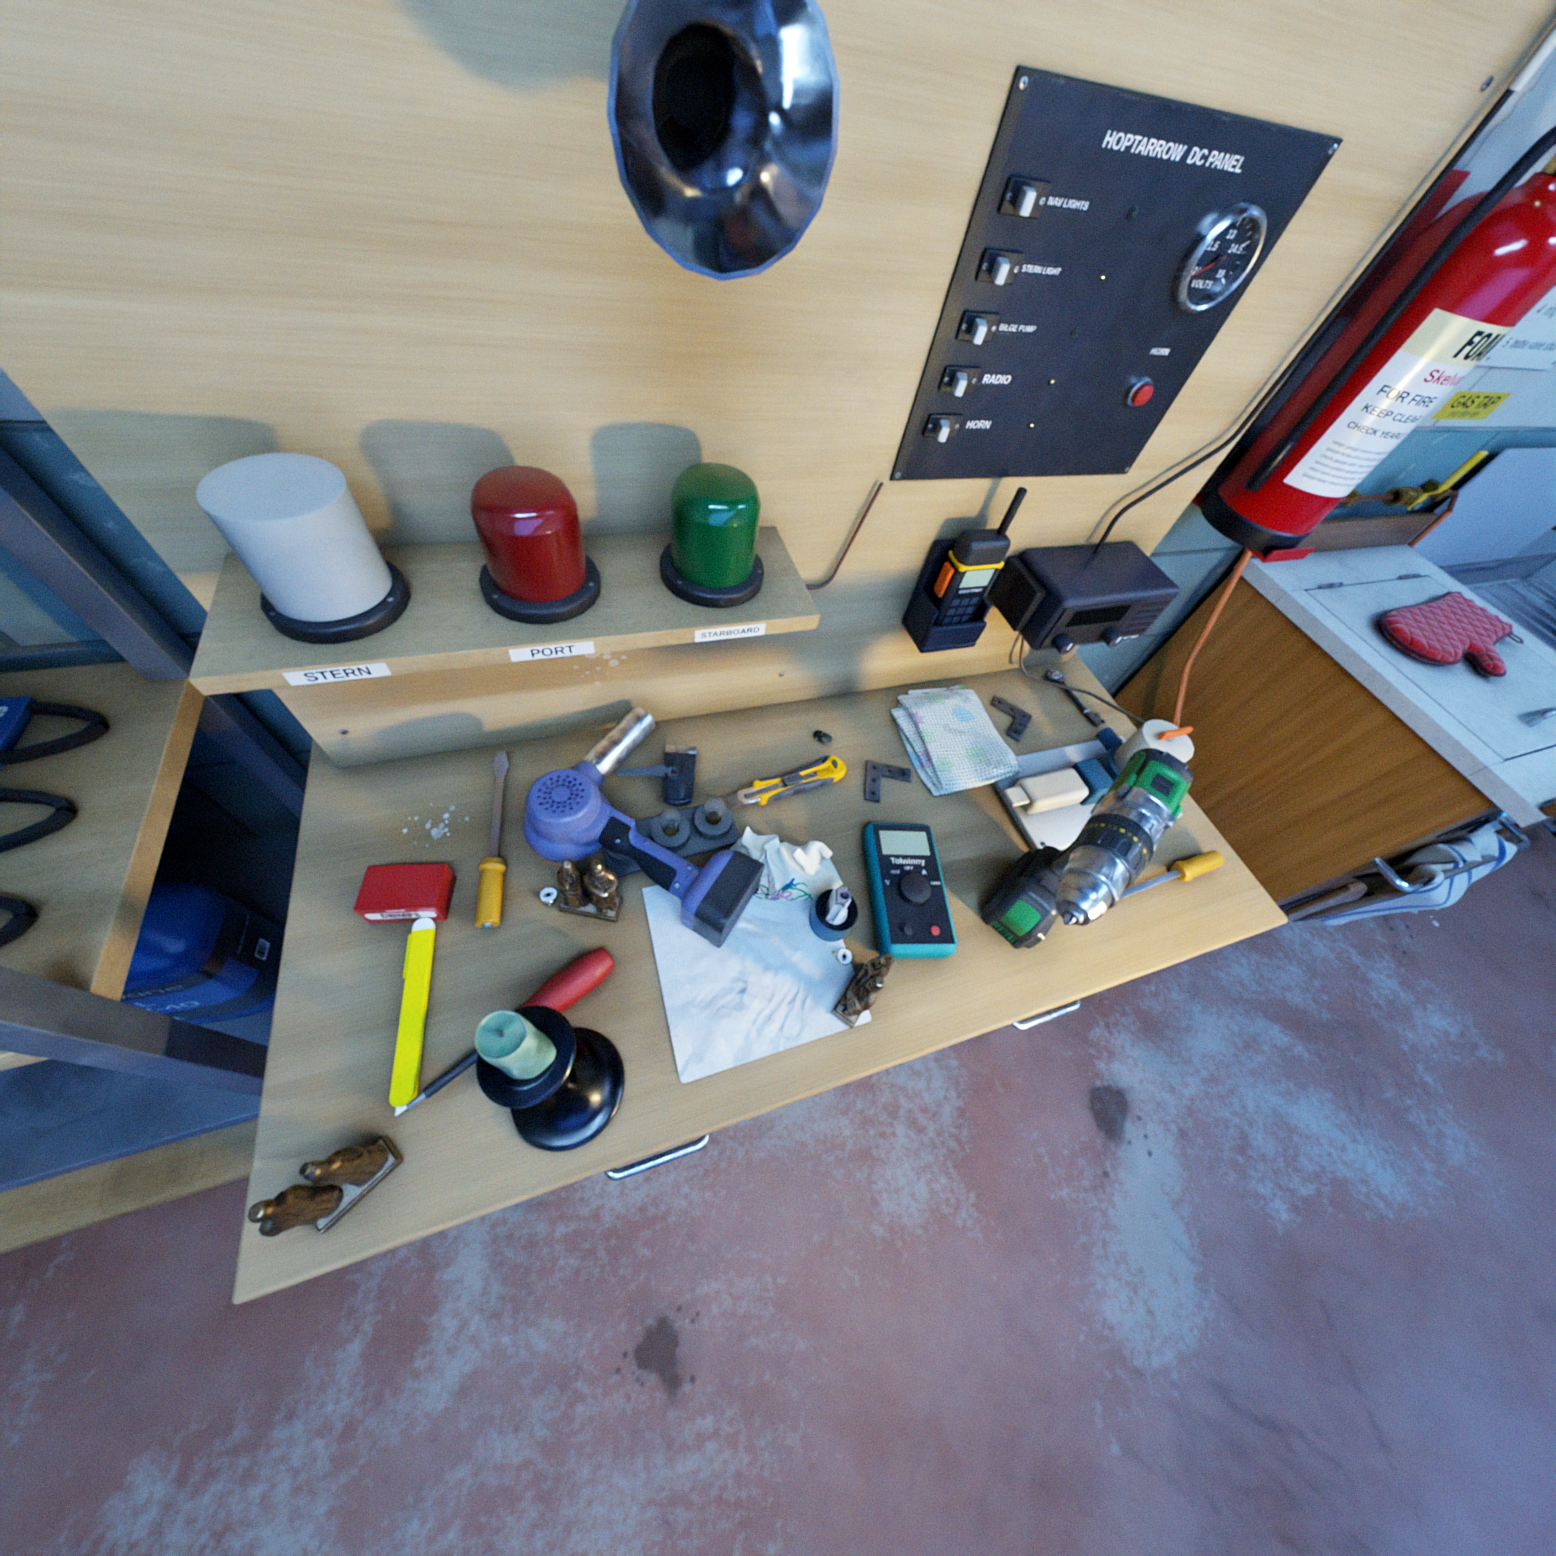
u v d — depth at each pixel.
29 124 0.265
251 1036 0.757
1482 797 0.878
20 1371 0.896
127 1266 0.976
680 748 0.714
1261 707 1.147
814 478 0.534
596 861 0.518
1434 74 0.422
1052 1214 1.217
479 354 0.384
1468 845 1.096
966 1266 1.145
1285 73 0.394
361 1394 0.935
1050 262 0.443
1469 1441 1.108
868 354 0.460
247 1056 0.602
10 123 0.263
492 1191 0.460
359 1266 1.018
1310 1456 1.062
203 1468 0.870
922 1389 1.036
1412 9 0.387
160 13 0.253
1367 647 0.997
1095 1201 1.242
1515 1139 1.455
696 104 0.323
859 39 0.322
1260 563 1.110
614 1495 0.914
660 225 0.273
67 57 0.255
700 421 0.462
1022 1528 0.959
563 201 0.338
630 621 0.458
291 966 0.528
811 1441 0.979
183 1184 0.957
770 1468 0.955
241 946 0.707
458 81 0.292
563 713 0.685
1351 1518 1.024
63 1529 0.822
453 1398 0.947
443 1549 0.861
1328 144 0.435
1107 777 0.746
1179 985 1.558
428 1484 0.893
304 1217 0.396
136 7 0.250
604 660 0.637
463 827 0.629
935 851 0.664
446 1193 0.455
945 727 0.796
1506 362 0.930
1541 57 0.420
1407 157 0.464
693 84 0.317
